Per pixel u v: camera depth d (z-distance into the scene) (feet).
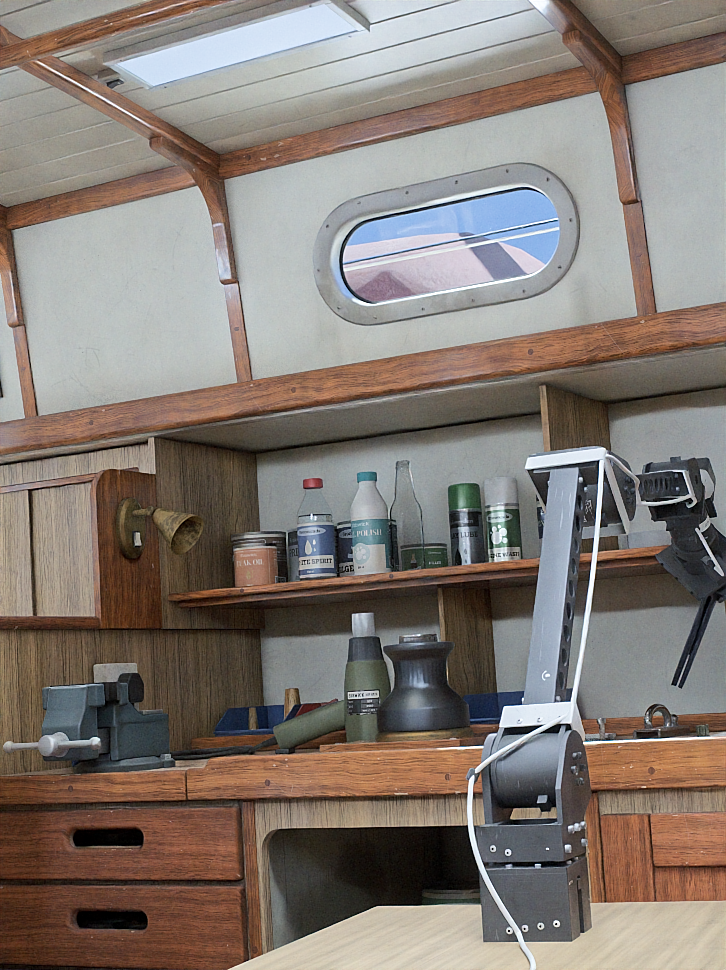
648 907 5.592
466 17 7.746
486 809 5.229
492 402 9.303
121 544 9.285
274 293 9.207
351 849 8.101
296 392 9.101
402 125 8.708
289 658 10.410
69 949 7.736
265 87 8.445
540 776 5.173
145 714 8.127
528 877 5.043
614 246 8.275
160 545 9.636
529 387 8.891
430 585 8.999
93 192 9.671
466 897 8.027
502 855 5.115
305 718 8.815
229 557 10.244
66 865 7.780
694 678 9.152
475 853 5.042
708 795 6.394
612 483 5.934
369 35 7.910
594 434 9.283
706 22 7.811
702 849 6.334
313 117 8.801
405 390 8.796
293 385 9.114
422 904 8.237
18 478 10.382
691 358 8.337
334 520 10.328
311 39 7.835
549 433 8.718
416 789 6.923
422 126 8.651
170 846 7.506
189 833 7.462
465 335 8.691
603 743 6.551
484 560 9.612
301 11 7.558
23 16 7.633
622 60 8.138
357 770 7.064
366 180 8.887
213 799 7.411
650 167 8.157
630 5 7.647
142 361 9.657
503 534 9.385
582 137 8.307
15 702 8.489
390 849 8.436
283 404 9.137
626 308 8.272
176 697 9.696
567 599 5.607
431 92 8.520
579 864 5.159
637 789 6.477
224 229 9.256
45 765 8.635
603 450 5.866
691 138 8.050
